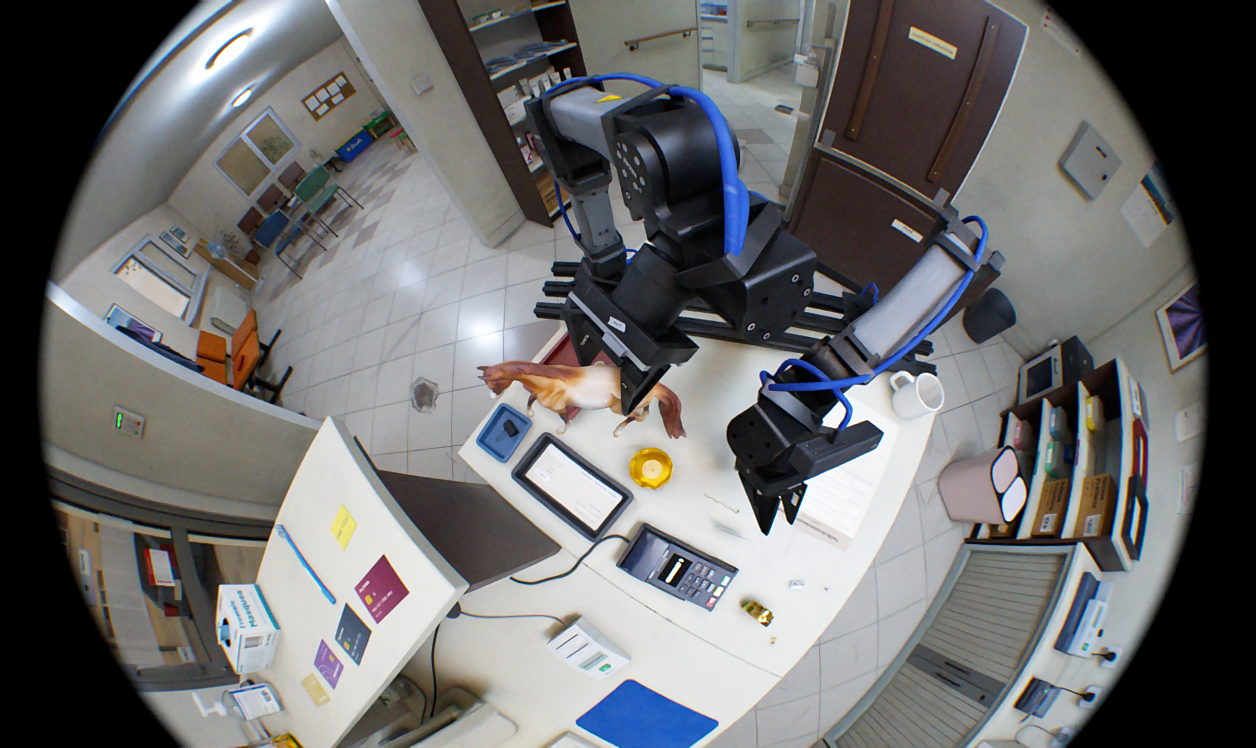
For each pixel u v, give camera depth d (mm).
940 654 579
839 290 1480
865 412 569
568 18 858
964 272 198
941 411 1176
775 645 439
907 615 872
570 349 704
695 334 668
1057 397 658
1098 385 390
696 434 608
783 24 2193
